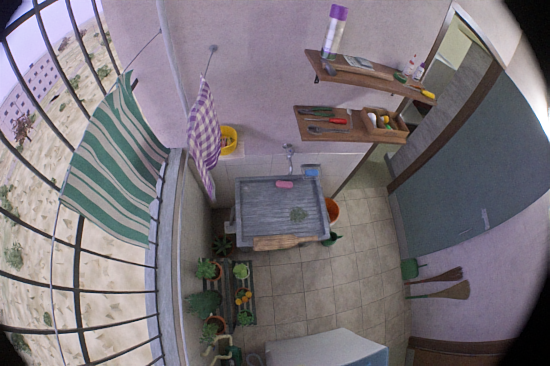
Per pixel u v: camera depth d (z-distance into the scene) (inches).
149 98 28.47
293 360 34.56
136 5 13.29
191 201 49.31
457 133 38.35
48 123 8.32
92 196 9.45
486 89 21.80
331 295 62.43
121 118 13.46
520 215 13.55
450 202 43.15
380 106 33.94
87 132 8.88
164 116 33.02
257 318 58.02
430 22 14.35
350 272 66.66
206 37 20.87
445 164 45.65
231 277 65.09
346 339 41.65
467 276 31.33
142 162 16.17
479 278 25.46
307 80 29.15
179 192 40.97
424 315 46.51
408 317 54.15
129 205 13.64
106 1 10.43
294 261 68.90
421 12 13.47
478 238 30.43
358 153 49.58
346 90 30.85
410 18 15.35
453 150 41.22
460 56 64.90
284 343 49.01
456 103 40.04
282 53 24.47
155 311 25.53
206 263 40.59
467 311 25.02
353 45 22.43
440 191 48.41
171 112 32.48
